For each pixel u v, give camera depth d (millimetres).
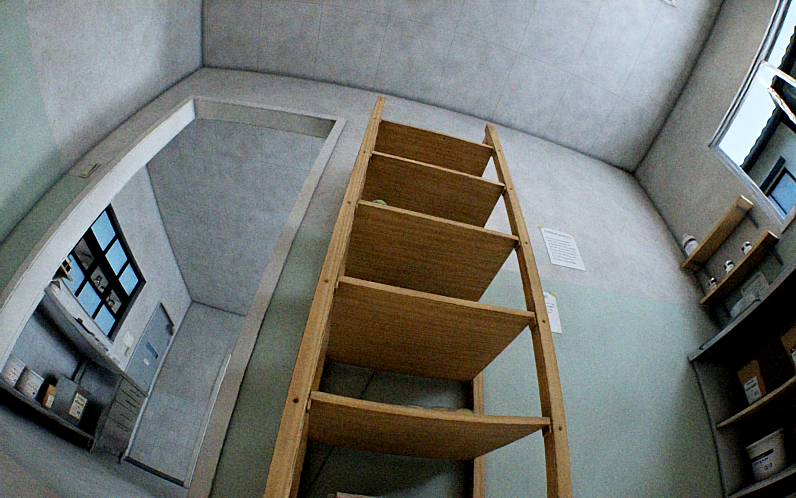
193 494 574
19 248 847
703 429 899
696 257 1592
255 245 3682
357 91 2316
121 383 2279
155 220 3420
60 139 1101
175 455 3156
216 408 750
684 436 878
